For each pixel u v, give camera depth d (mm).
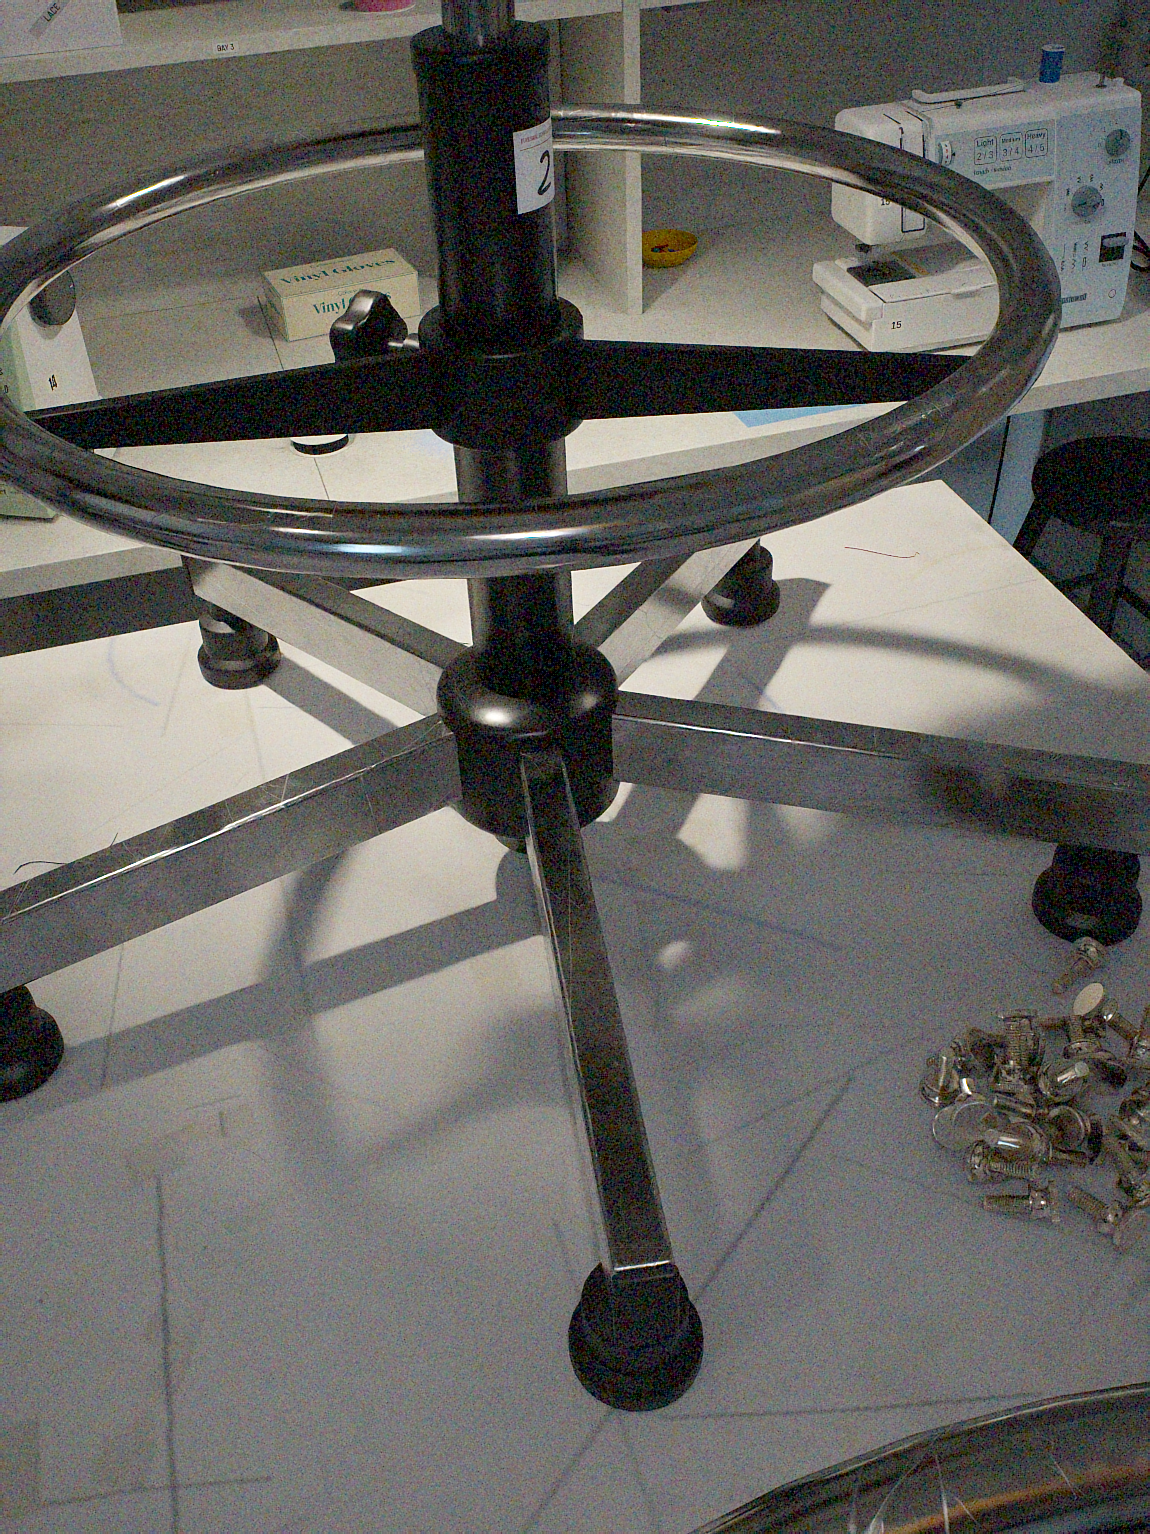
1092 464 2283
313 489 1715
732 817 838
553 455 637
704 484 436
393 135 750
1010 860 801
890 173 669
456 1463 557
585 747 713
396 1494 549
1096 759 713
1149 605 2476
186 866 686
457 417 610
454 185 558
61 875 675
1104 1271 607
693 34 2148
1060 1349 582
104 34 1700
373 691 950
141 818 861
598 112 750
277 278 2069
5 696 964
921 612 993
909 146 1776
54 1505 552
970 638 966
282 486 1724
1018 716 899
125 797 877
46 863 834
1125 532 2144
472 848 828
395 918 787
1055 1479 209
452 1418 571
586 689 714
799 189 2338
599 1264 575
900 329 1886
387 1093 696
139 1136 682
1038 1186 640
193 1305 614
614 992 600
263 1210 648
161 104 2004
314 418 586
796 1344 588
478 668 713
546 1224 636
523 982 747
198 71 1992
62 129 1988
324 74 2039
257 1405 578
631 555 435
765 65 2204
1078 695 913
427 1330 600
